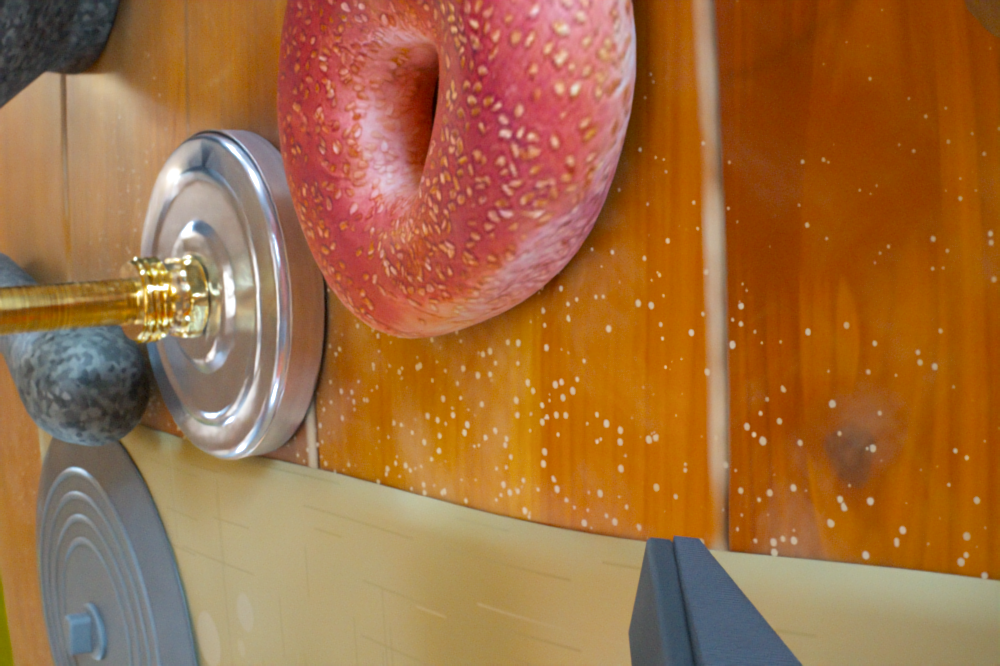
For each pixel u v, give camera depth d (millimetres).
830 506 188
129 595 395
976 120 163
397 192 239
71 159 419
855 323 182
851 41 177
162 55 355
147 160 368
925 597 175
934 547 174
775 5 187
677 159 207
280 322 287
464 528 259
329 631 307
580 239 218
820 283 186
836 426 186
